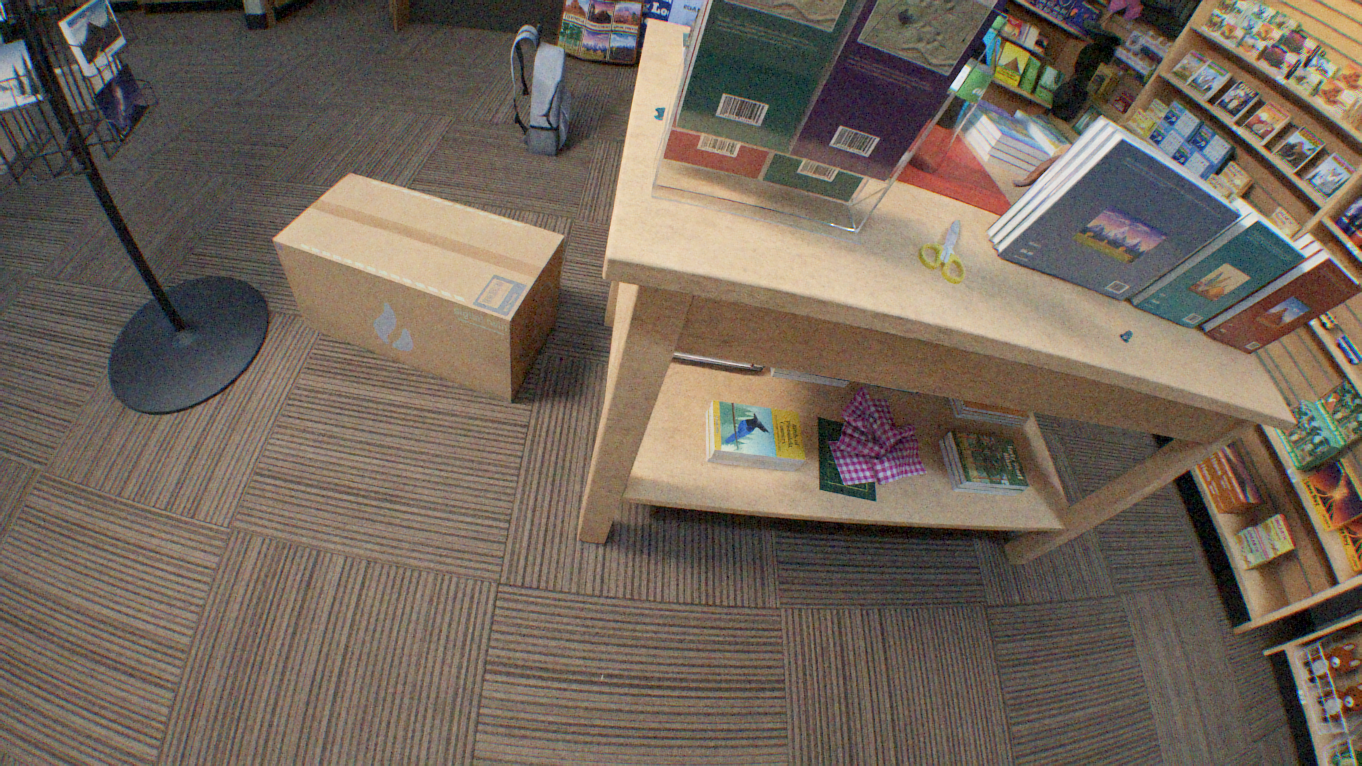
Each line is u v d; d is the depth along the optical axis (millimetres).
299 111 1862
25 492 769
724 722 911
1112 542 1381
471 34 2640
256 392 1100
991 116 862
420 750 766
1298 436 1185
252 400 1085
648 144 576
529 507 1105
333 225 1081
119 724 609
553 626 964
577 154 1998
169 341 1076
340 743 734
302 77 2050
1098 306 621
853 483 1048
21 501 755
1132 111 2046
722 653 997
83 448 880
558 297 1499
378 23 2581
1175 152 1816
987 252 616
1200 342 674
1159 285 612
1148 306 652
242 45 2203
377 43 2393
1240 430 716
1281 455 1225
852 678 1007
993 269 592
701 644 1001
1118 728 994
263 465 1003
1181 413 688
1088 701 1036
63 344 1004
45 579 693
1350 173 1053
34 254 1134
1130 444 1705
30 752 501
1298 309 582
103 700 620
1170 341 634
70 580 716
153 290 964
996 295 555
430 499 1062
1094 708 1025
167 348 1068
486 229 1170
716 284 463
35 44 444
